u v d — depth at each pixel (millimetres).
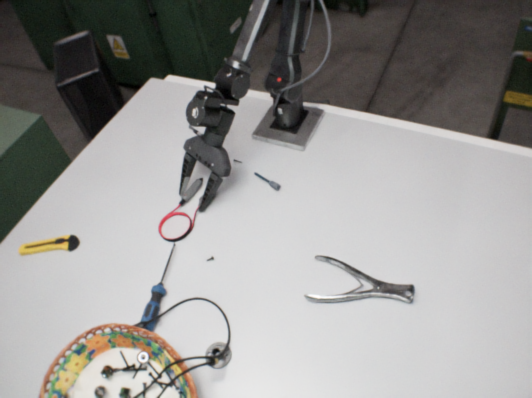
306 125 1168
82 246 1018
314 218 995
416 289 857
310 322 840
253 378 783
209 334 847
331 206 1011
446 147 1086
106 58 2774
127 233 1028
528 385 714
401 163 1069
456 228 934
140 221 1047
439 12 3144
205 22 2436
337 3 3258
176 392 766
